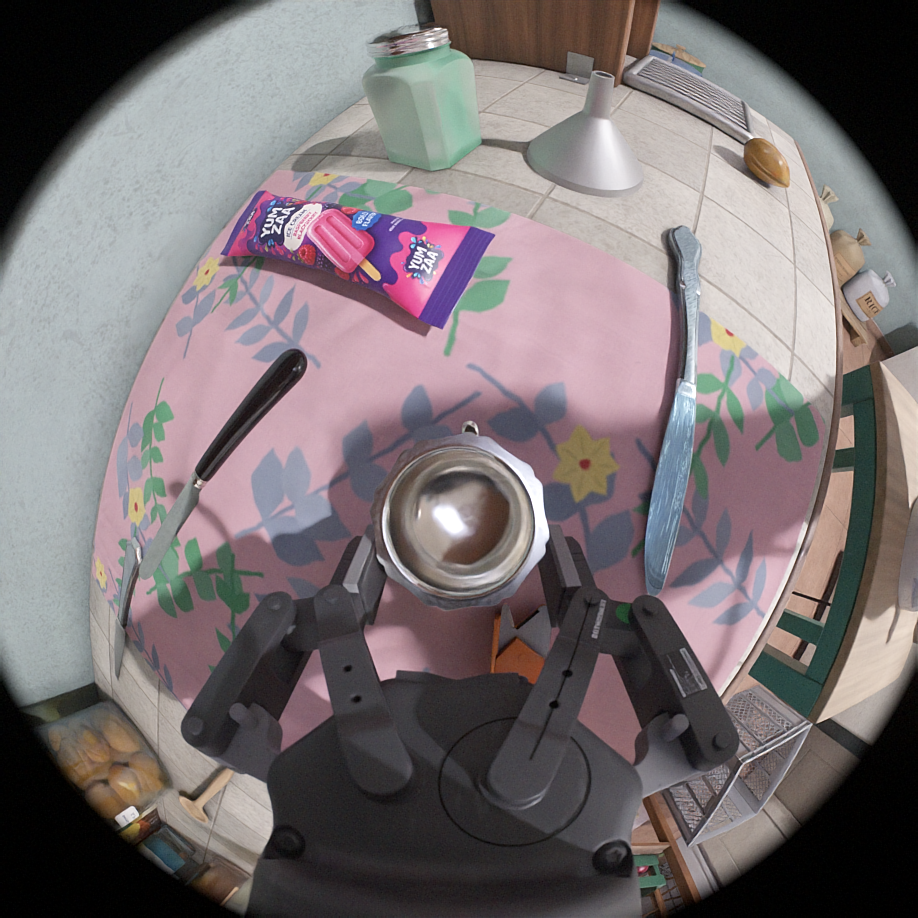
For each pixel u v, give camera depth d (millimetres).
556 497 150
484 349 161
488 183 173
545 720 53
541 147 158
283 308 180
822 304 134
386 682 69
